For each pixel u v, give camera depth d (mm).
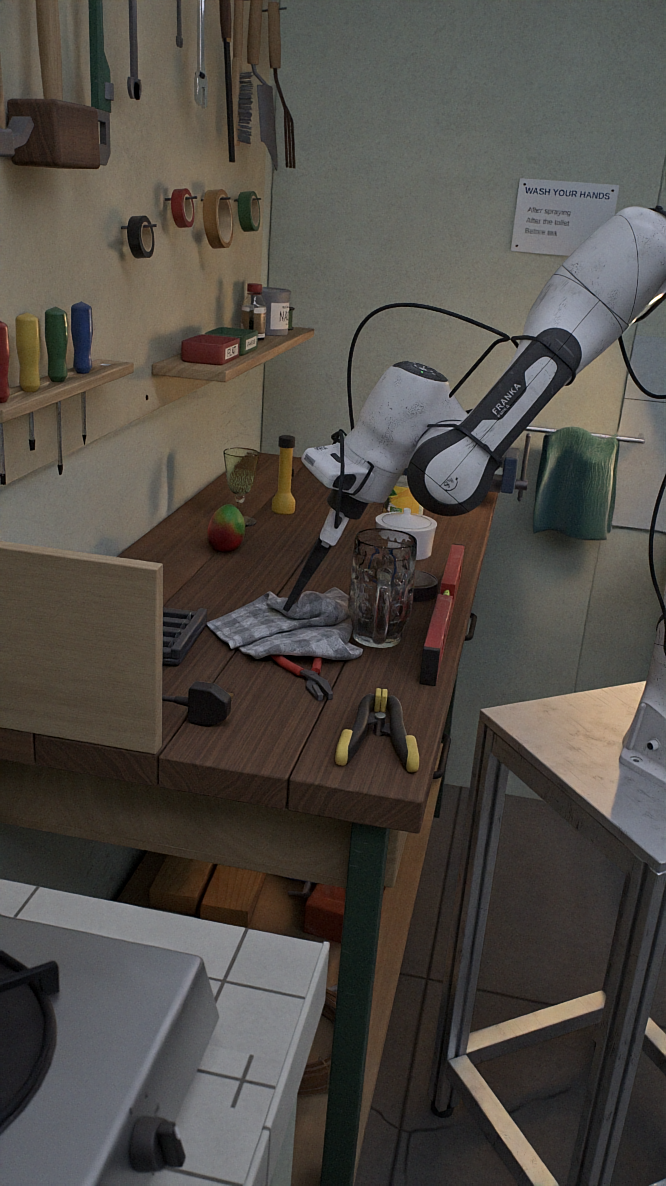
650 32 2069
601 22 2080
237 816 1223
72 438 1457
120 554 1721
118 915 913
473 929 1624
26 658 1123
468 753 2719
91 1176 597
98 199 1433
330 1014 1646
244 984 845
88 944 774
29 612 1102
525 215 2230
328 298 2383
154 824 1253
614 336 1211
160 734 1138
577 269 1186
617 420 2344
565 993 2060
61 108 1152
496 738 1474
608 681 2567
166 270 1720
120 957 764
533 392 1184
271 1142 730
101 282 1480
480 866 1568
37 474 1409
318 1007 883
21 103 1147
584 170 2180
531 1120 1769
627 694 1582
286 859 1230
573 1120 1775
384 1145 1702
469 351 2359
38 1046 678
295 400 2484
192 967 760
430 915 2254
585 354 1192
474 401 2396
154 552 1742
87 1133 622
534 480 2431
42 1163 601
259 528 1900
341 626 1449
